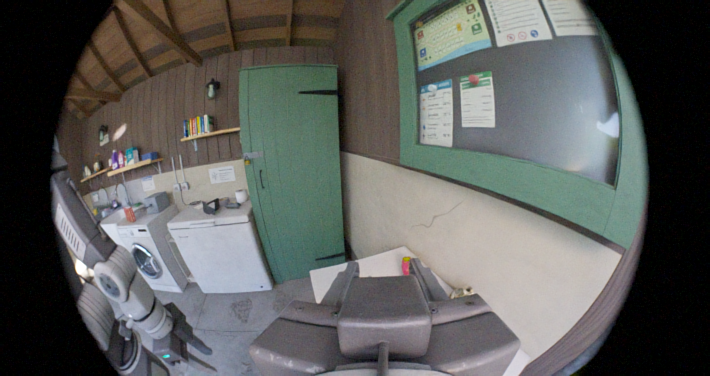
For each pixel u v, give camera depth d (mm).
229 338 766
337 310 76
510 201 299
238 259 1150
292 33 1290
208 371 117
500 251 323
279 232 1321
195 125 1145
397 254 711
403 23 424
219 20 815
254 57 1264
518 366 117
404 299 52
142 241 764
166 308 133
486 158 299
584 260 94
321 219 1416
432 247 595
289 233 1353
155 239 859
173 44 545
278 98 1062
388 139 817
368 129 1015
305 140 1210
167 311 120
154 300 106
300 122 1163
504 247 312
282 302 1233
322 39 1458
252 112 1026
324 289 536
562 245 158
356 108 1141
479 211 394
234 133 1419
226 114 1338
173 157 1207
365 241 1299
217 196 1500
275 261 1384
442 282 516
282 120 1116
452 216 495
